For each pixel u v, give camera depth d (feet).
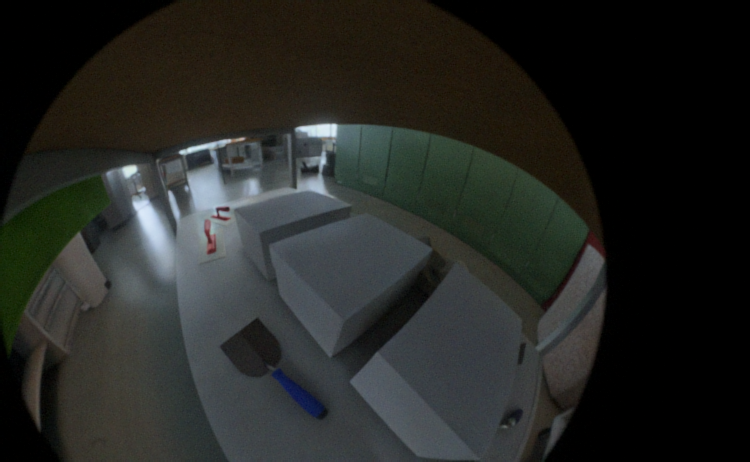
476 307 0.735
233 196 6.317
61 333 1.151
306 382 1.034
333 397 0.950
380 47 0.176
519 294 2.136
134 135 0.660
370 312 0.965
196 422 1.198
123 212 5.627
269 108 1.180
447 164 3.086
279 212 1.653
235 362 1.052
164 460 0.755
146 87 0.209
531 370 0.580
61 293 1.409
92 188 0.611
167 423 1.104
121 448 0.607
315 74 0.470
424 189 4.087
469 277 0.929
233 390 0.976
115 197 4.798
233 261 2.003
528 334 1.386
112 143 0.526
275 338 1.218
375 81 0.460
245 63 0.311
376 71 0.353
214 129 1.849
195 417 1.237
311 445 0.722
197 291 1.650
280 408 0.903
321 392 0.980
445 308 0.760
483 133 0.521
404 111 0.863
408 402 0.541
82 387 0.911
